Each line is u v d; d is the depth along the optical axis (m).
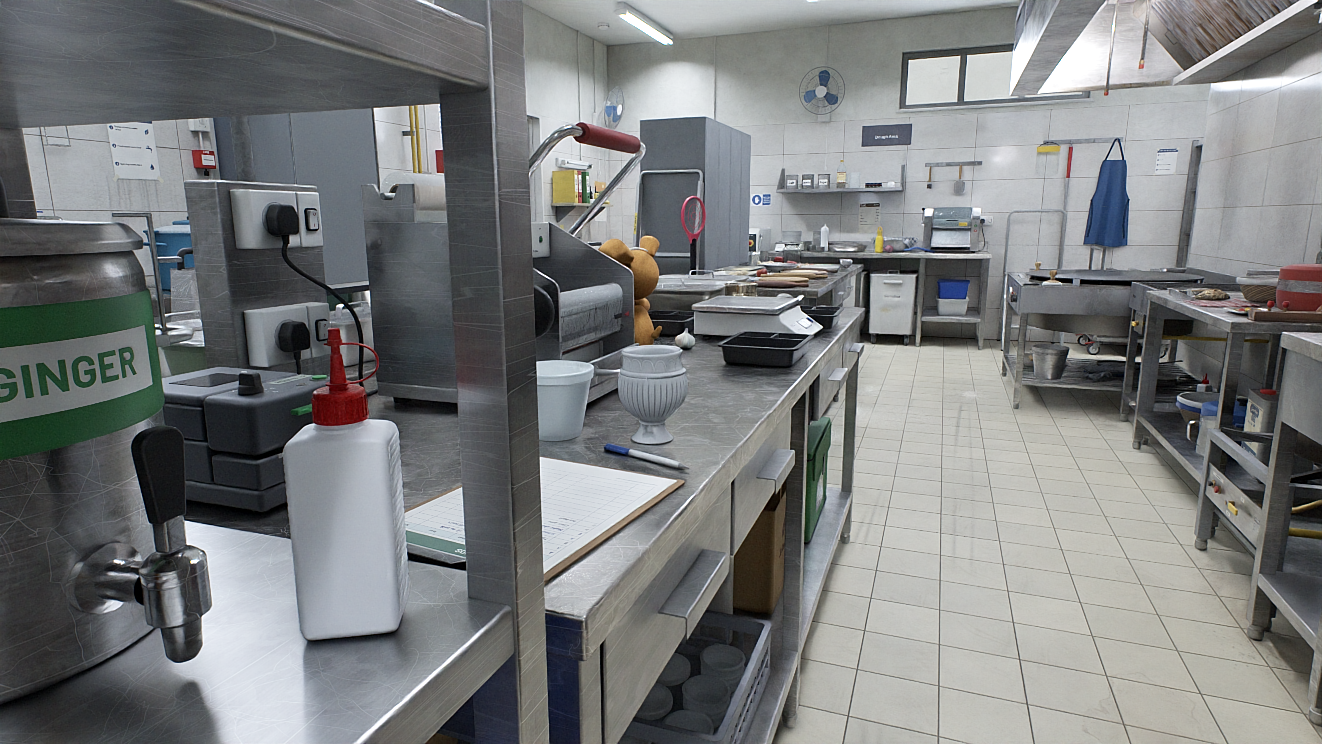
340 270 4.197
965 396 4.991
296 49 0.323
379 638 0.448
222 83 0.404
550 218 7.195
